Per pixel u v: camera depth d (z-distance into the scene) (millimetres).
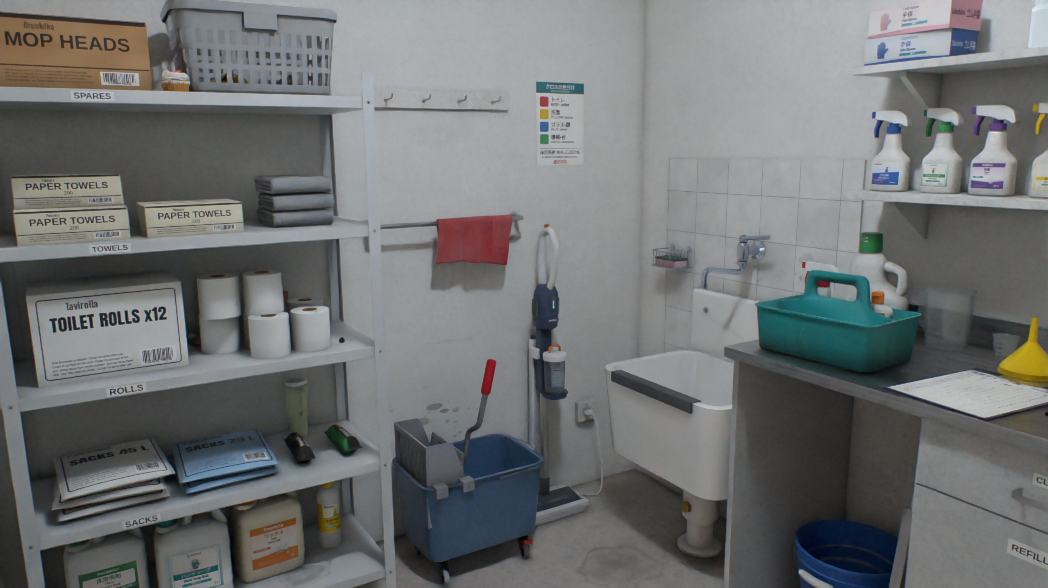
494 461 2727
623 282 3041
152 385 1818
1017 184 1820
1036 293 1809
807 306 1908
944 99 1948
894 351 1743
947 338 1990
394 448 2629
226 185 2208
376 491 2620
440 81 2499
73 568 1905
